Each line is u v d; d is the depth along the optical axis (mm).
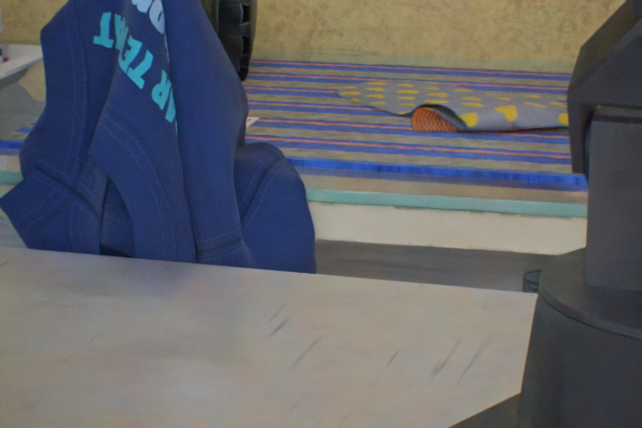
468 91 1199
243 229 956
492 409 685
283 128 1089
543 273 608
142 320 822
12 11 1460
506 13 1363
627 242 586
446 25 1376
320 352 778
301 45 1408
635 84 557
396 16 1384
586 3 1347
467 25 1372
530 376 606
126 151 912
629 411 554
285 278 890
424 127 1081
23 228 970
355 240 959
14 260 921
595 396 561
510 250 940
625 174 581
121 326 814
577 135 580
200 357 771
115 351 779
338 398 722
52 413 705
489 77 1266
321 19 1399
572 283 596
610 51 554
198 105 930
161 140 918
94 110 956
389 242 955
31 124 1100
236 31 1235
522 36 1364
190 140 933
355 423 695
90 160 960
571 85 569
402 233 952
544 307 589
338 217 959
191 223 947
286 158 1006
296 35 1407
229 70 951
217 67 940
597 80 561
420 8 1378
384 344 789
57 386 735
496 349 782
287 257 952
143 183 919
